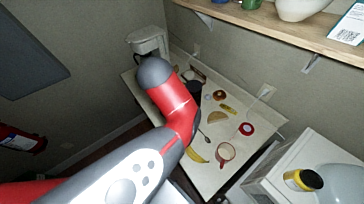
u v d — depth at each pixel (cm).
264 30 37.0
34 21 70.8
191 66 103.8
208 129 76.0
